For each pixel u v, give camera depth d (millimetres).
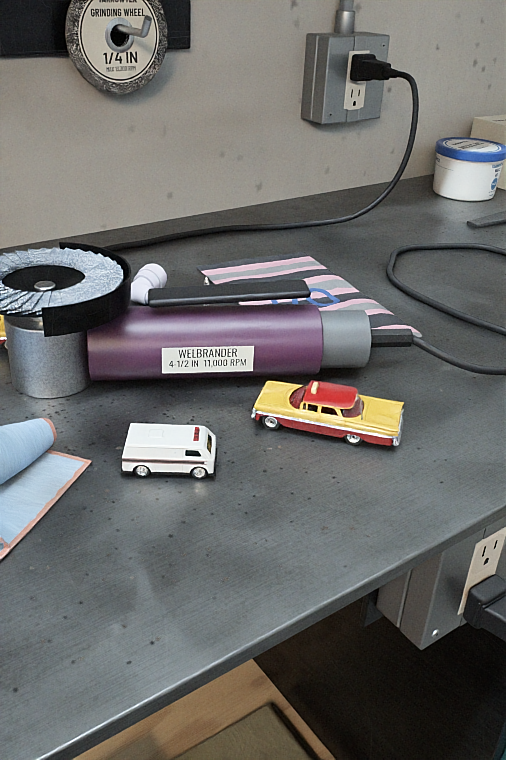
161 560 420
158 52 798
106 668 356
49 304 507
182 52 851
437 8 1044
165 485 478
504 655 739
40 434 486
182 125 892
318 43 924
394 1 995
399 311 726
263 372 584
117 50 771
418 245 875
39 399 560
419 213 1004
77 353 555
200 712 1142
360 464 506
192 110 891
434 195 1082
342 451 518
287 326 572
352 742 1033
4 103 763
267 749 1085
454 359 602
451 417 563
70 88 795
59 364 550
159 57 801
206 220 941
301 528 448
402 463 509
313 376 608
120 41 792
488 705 779
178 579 408
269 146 979
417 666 863
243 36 887
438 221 977
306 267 807
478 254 875
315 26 940
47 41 749
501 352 659
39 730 327
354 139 1060
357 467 503
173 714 1137
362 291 765
